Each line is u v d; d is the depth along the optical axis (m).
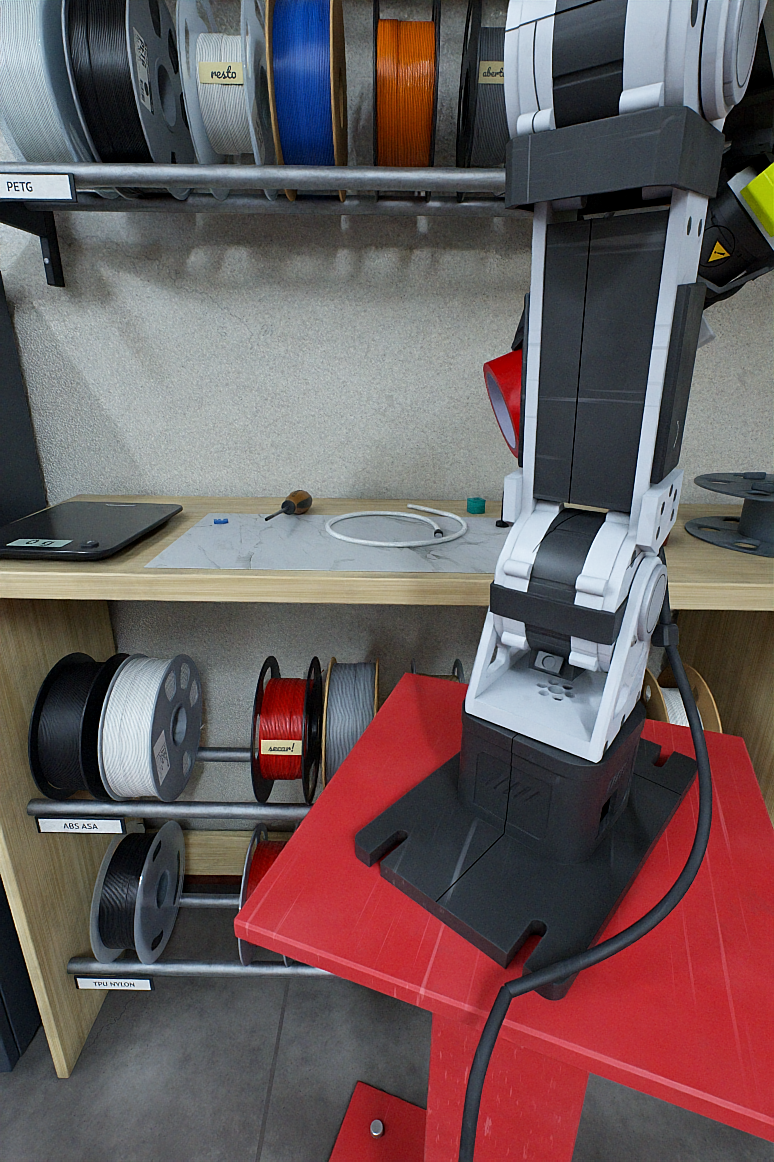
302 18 0.594
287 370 0.899
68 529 0.681
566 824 0.307
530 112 0.220
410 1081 0.911
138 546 0.683
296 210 0.759
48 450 0.945
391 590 0.600
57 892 0.867
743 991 0.263
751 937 0.288
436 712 0.469
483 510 0.853
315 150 0.648
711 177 0.242
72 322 0.879
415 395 0.910
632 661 0.308
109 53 0.587
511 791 0.325
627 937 0.260
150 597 0.605
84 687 0.765
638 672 0.338
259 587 0.600
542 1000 0.258
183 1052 0.945
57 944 0.870
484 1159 0.421
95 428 0.932
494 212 0.757
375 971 0.269
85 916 0.950
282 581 0.597
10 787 0.755
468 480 0.956
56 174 0.637
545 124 0.217
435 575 0.605
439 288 0.858
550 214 0.260
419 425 0.926
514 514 0.315
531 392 0.292
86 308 0.872
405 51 0.609
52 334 0.885
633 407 0.267
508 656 0.356
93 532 0.671
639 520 0.277
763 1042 0.243
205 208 0.758
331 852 0.334
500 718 0.320
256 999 1.024
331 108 0.615
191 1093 0.892
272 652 1.068
